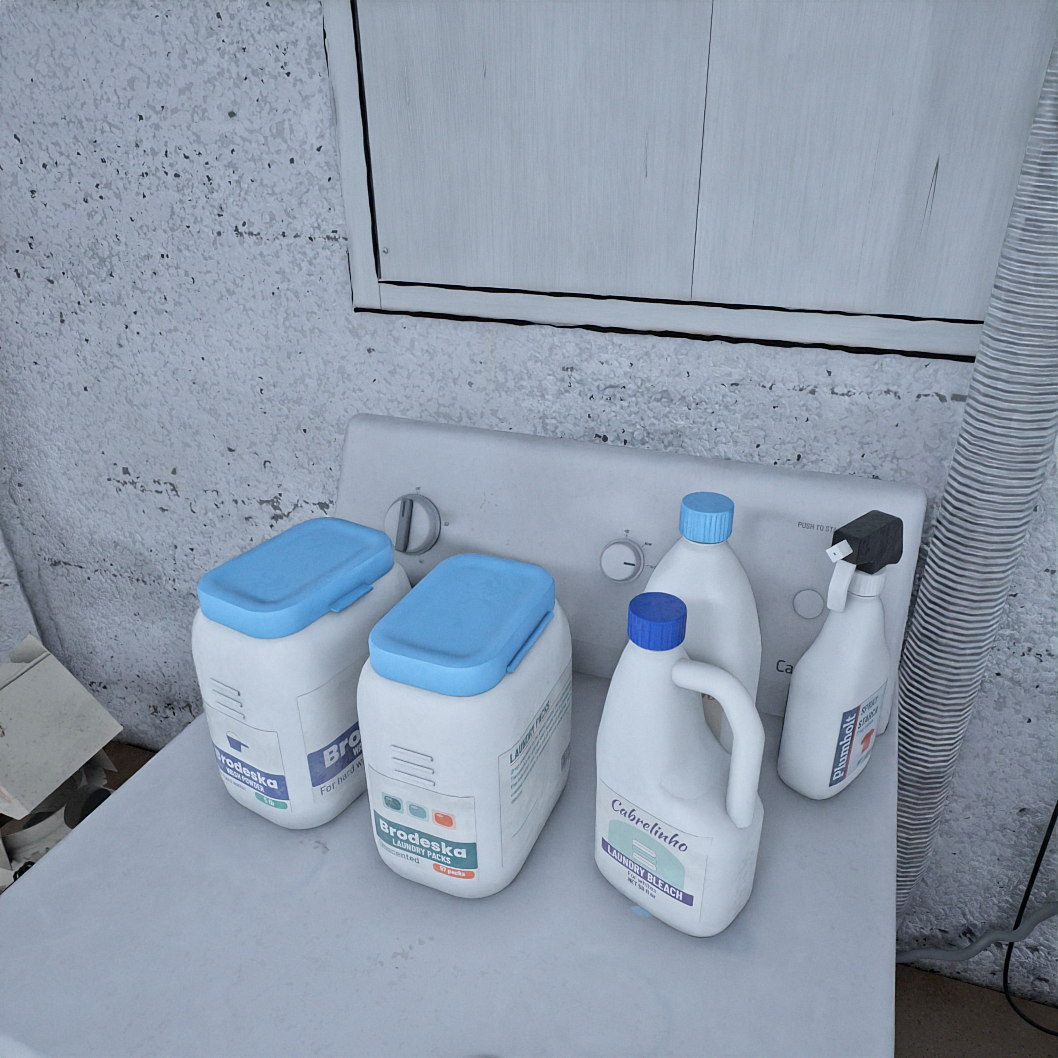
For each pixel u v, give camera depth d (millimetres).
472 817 646
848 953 652
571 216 1230
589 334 1318
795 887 706
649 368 1314
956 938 1575
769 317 1205
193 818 779
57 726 1301
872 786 806
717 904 639
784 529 894
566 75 1150
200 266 1505
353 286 1408
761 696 904
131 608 1970
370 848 746
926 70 1014
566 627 721
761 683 905
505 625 649
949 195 1061
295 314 1482
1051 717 1328
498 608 673
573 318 1304
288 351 1524
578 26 1119
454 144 1242
